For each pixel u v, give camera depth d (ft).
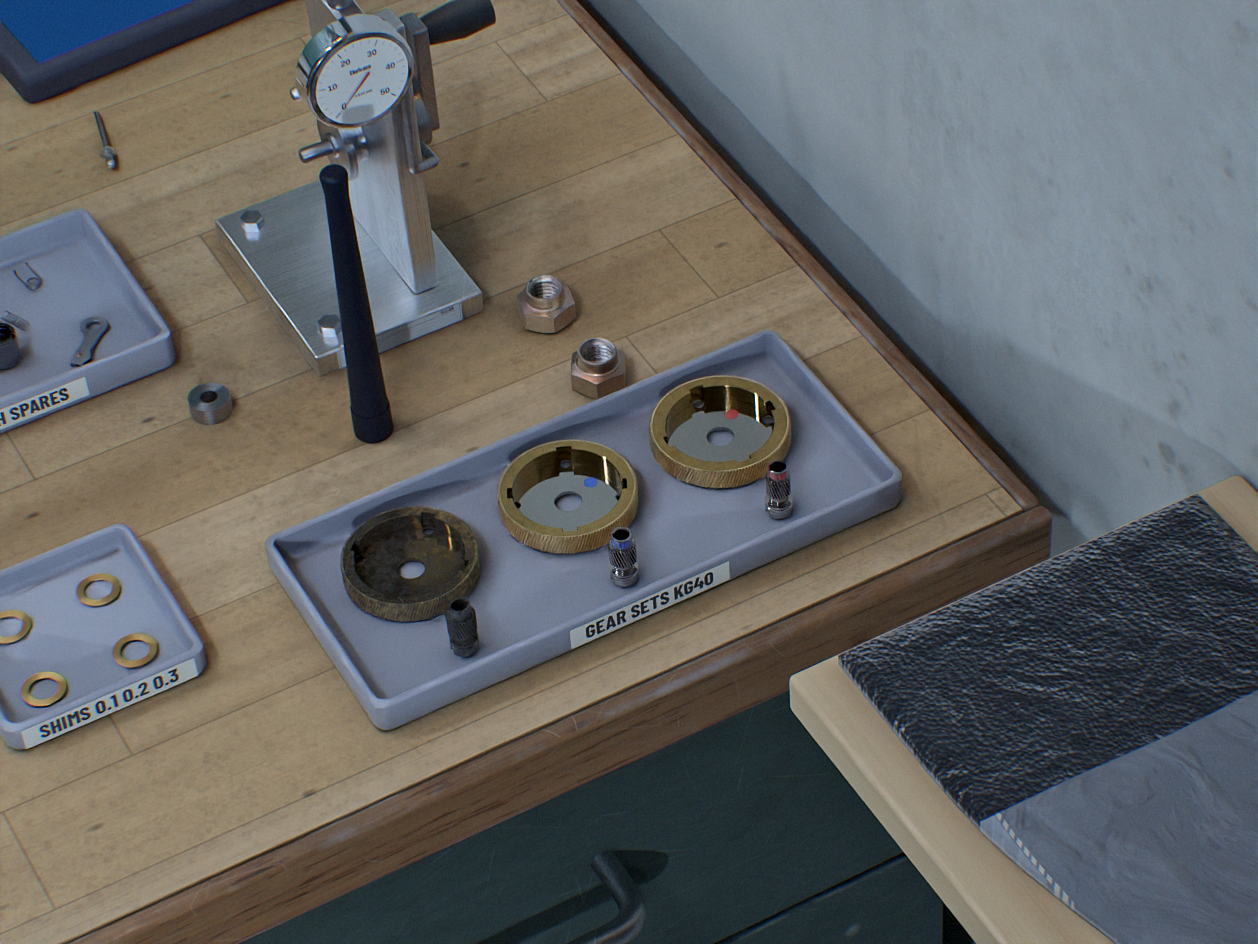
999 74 3.523
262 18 4.342
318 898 3.404
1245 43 3.057
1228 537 3.294
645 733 3.504
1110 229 3.434
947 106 3.666
